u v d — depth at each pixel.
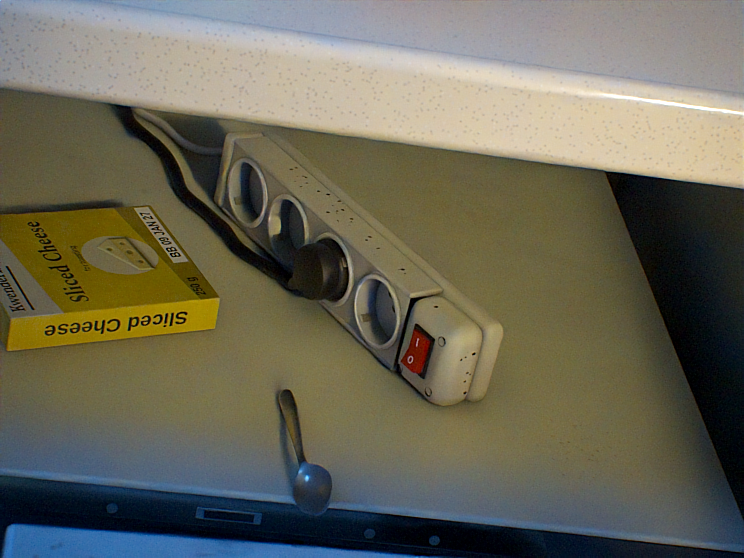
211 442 0.977
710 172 0.722
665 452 1.050
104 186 1.204
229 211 1.194
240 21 0.695
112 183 1.210
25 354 1.018
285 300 1.120
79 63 0.680
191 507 0.950
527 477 1.003
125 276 1.066
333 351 1.079
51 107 1.291
